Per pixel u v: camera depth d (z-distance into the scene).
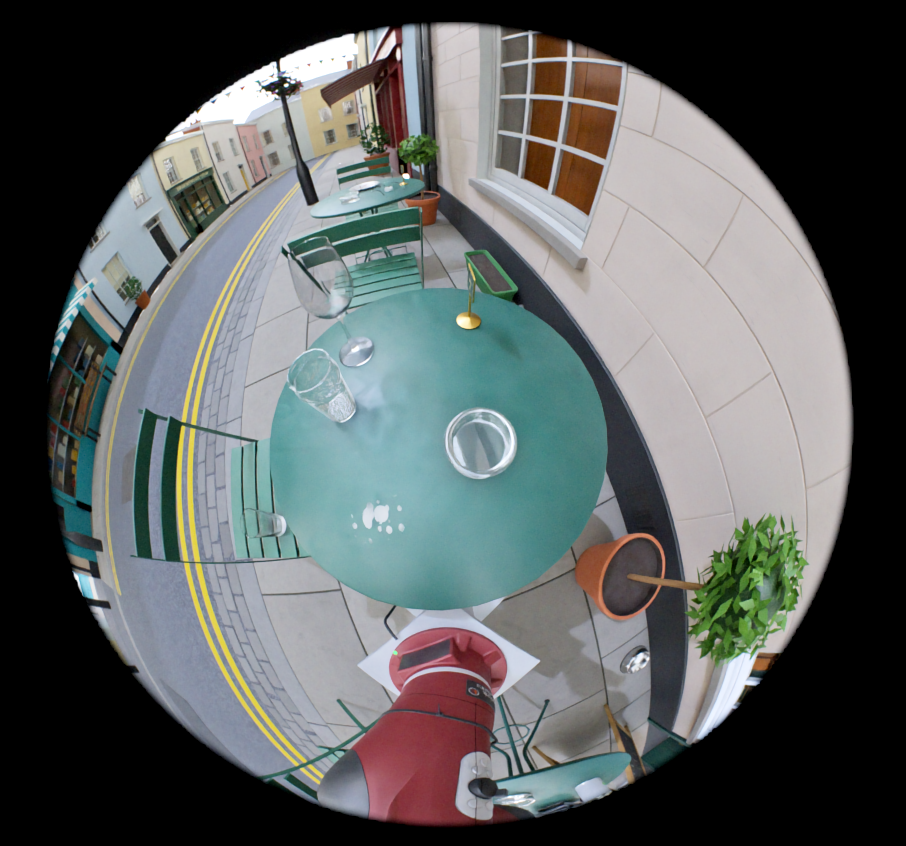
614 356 0.818
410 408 0.391
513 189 0.977
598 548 0.807
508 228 1.140
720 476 0.427
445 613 0.343
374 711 0.605
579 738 0.418
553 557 0.305
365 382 0.411
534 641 0.774
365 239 0.593
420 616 0.341
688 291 0.398
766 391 0.236
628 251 0.537
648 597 0.581
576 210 0.710
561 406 0.389
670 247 0.380
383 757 0.065
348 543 0.317
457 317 0.457
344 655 0.745
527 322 0.456
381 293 0.867
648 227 0.410
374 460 0.362
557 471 0.351
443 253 1.672
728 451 0.393
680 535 0.603
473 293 0.364
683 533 0.588
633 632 0.722
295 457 0.364
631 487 0.874
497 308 0.470
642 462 0.785
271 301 1.572
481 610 0.837
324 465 0.359
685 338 0.474
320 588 0.871
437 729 0.115
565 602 0.837
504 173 0.956
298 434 0.378
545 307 1.142
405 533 0.323
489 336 0.442
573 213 0.728
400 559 0.310
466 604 0.285
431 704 0.157
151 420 0.327
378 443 0.371
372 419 0.386
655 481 0.723
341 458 0.363
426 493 0.344
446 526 0.327
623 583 0.635
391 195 0.785
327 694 0.626
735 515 0.356
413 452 0.366
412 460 0.361
